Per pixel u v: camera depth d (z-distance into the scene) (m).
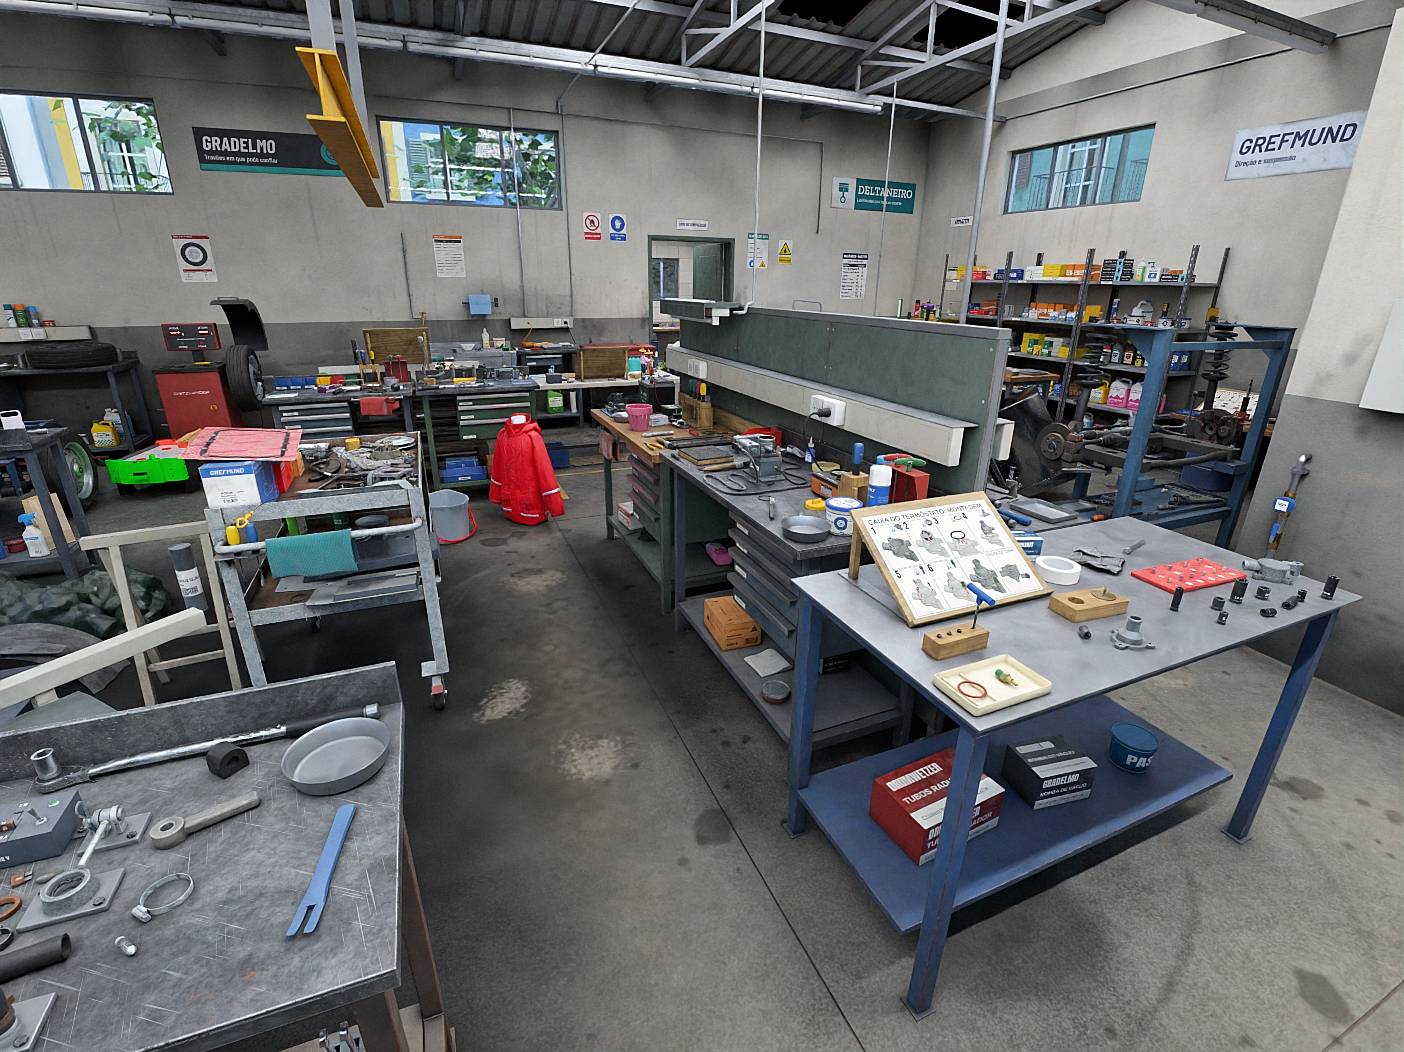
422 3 5.471
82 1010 0.636
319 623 3.130
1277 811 2.074
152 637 1.733
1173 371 5.856
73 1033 0.615
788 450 2.836
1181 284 5.495
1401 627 2.515
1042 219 7.169
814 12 5.990
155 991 0.658
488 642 3.020
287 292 6.332
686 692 2.674
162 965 0.684
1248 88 5.217
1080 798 1.889
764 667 2.537
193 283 6.011
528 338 7.383
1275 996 1.515
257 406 5.883
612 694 2.654
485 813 2.046
